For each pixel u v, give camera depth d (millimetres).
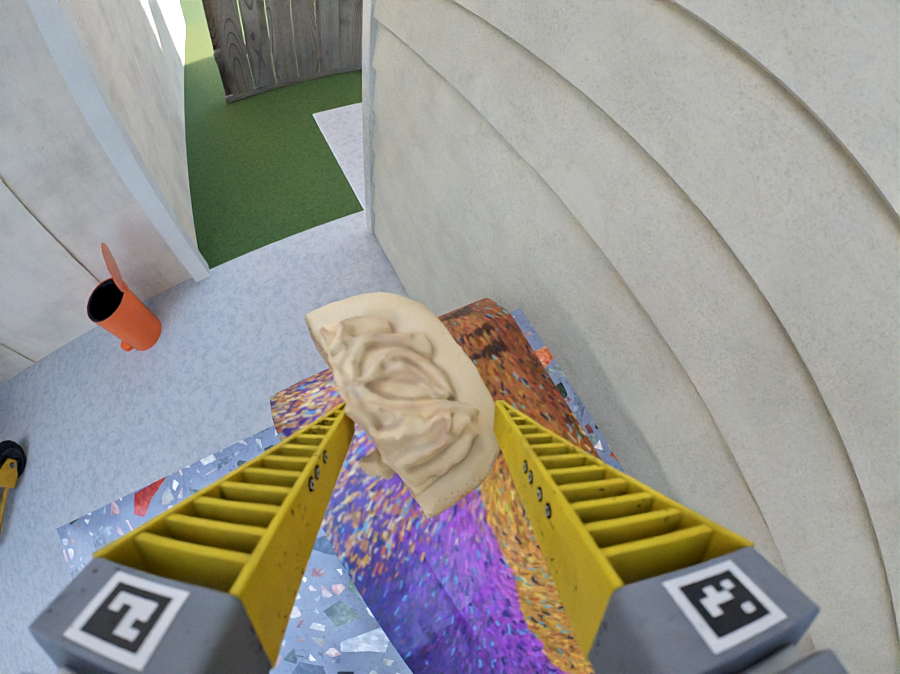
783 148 212
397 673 333
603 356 548
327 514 404
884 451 191
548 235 556
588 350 595
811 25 134
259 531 67
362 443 448
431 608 376
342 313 189
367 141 1077
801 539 293
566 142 434
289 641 327
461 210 769
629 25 273
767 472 330
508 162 565
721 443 398
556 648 370
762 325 300
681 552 66
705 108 257
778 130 209
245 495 83
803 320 249
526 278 669
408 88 723
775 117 206
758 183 246
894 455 181
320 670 318
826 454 258
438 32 537
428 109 693
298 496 84
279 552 67
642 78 295
